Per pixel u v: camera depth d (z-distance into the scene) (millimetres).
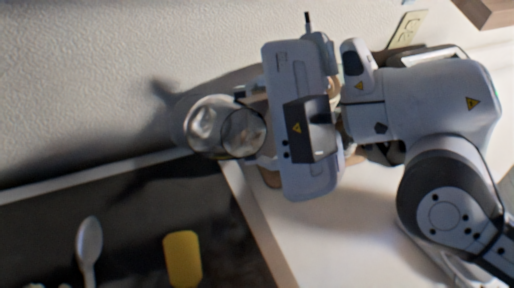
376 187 1223
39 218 909
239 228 1021
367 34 1252
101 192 977
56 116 908
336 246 1080
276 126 714
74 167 1013
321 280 1018
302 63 712
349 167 1236
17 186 967
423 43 1423
